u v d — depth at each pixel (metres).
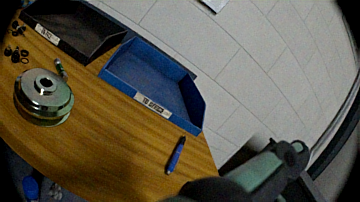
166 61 0.648
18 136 0.103
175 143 0.313
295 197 0.499
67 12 0.457
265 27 0.673
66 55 0.279
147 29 0.641
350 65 0.810
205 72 0.745
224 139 0.920
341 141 1.088
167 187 0.204
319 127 1.024
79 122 0.189
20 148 0.106
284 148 0.052
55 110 0.147
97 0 0.555
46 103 0.137
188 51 0.698
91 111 0.222
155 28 0.643
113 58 0.347
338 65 0.798
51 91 0.151
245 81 0.782
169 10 0.616
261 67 0.758
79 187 0.131
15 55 0.154
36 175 0.475
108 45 0.405
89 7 0.514
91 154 0.166
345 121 1.043
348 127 1.017
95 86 0.278
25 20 0.222
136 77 0.437
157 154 0.251
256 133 0.933
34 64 0.187
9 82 0.126
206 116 0.842
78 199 0.559
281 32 0.686
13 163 0.402
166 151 0.273
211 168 0.321
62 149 0.140
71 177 0.125
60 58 0.256
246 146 0.968
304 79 0.814
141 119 0.301
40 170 0.120
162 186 0.200
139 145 0.240
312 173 1.198
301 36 0.698
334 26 0.666
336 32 0.685
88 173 0.143
